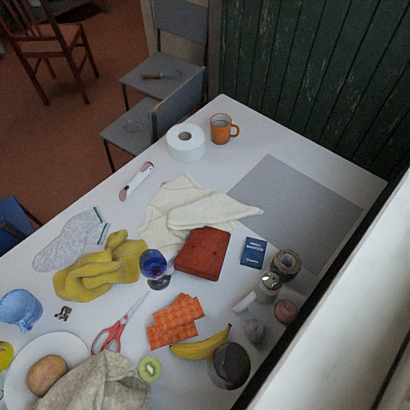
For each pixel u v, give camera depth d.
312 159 1.155
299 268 0.841
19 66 2.739
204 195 1.061
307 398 0.433
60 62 2.773
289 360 0.460
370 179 1.102
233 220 1.009
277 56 1.464
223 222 1.002
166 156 1.164
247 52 1.565
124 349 0.796
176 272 0.911
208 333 0.817
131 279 0.894
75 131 2.286
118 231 0.955
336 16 1.179
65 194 1.969
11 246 1.077
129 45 2.927
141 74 1.929
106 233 0.977
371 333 0.480
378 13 1.082
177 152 1.106
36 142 2.223
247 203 1.045
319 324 0.488
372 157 1.481
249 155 1.166
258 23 1.420
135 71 1.946
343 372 0.451
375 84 1.247
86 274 0.851
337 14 1.172
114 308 0.853
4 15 2.961
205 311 0.848
